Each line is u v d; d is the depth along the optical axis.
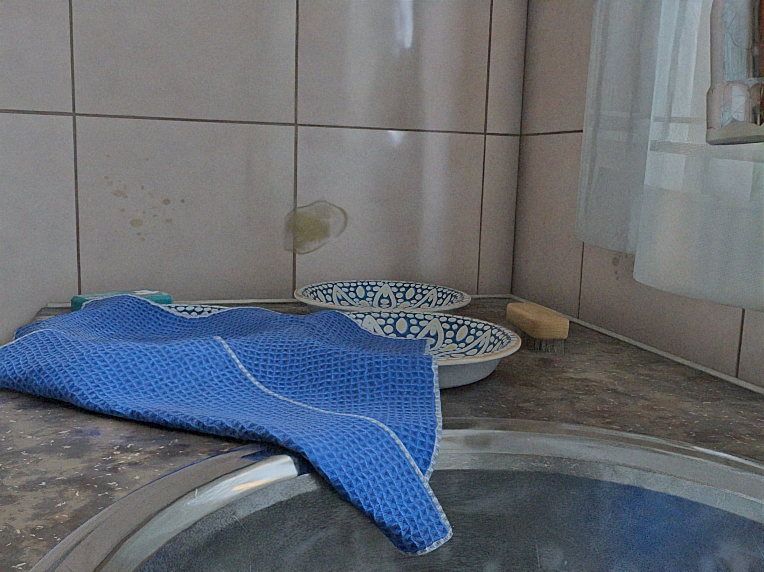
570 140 0.889
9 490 0.389
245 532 0.412
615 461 0.476
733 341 0.643
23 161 0.840
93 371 0.528
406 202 0.976
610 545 0.476
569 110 0.890
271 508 0.426
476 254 1.016
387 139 0.956
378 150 0.955
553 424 0.509
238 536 0.407
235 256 0.924
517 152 1.010
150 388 0.527
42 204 0.852
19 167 0.840
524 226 1.003
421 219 0.986
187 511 0.382
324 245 0.954
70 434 0.471
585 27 0.854
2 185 0.838
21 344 0.576
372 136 0.950
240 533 0.408
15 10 0.815
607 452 0.480
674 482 0.456
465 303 0.811
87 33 0.839
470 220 1.006
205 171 0.898
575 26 0.875
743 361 0.632
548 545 0.488
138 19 0.851
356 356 0.559
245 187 0.914
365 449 0.463
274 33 0.896
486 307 0.955
